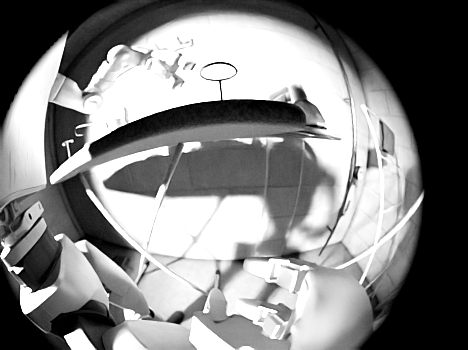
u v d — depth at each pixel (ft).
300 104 0.456
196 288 1.751
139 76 1.311
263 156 1.759
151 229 1.501
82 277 0.211
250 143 1.706
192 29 0.743
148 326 0.250
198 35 0.841
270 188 1.960
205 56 1.107
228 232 2.475
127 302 0.664
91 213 3.083
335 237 2.200
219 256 2.850
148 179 2.199
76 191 2.801
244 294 1.930
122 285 0.645
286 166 1.754
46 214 1.887
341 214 1.598
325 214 1.978
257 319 0.264
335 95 0.877
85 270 0.262
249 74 1.193
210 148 1.836
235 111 0.302
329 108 1.077
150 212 2.539
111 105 1.578
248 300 0.340
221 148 1.813
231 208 2.235
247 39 0.794
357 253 1.380
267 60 0.981
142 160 2.055
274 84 1.194
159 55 0.452
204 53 1.075
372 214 1.070
